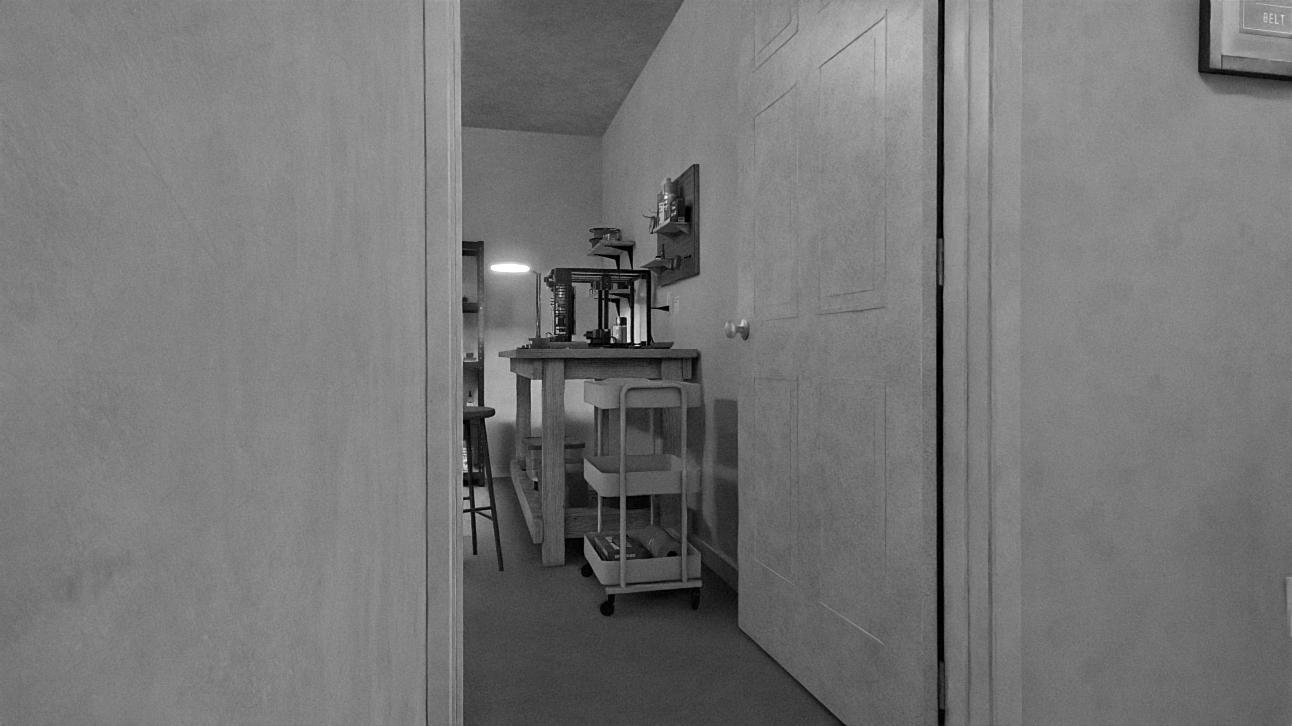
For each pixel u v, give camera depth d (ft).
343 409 1.192
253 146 0.706
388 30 1.907
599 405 7.872
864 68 5.123
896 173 4.773
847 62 5.337
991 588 4.169
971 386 4.287
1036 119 4.224
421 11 3.267
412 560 2.596
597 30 11.603
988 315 4.156
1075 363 4.301
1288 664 4.698
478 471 15.449
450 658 3.417
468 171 16.485
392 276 1.953
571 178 17.052
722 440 9.091
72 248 0.386
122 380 0.439
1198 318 4.516
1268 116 4.636
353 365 1.295
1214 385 4.549
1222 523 4.568
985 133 4.169
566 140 17.019
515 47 12.237
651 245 12.608
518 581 8.964
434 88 3.381
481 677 6.305
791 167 6.202
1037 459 4.240
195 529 0.554
